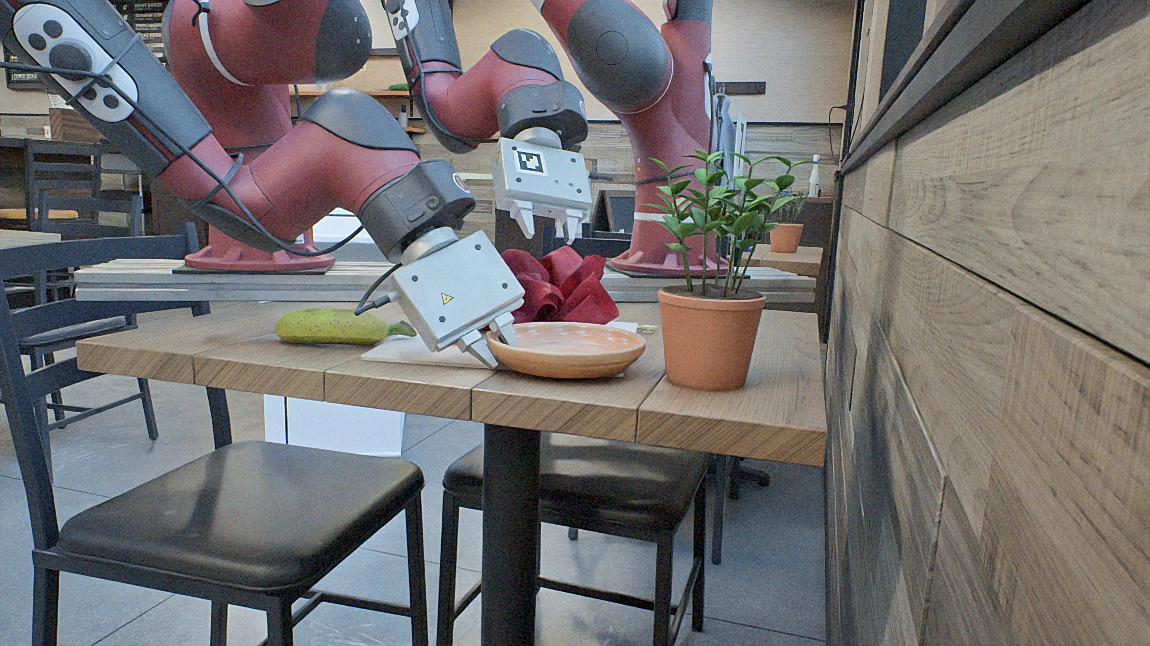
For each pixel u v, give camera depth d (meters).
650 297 1.219
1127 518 0.220
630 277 1.206
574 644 1.572
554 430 0.665
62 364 1.115
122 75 0.677
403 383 0.700
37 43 0.648
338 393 0.722
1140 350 0.233
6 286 4.784
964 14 0.498
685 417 0.629
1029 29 0.376
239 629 1.581
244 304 5.436
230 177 0.730
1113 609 0.224
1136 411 0.221
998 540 0.353
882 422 0.899
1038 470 0.305
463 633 1.596
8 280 4.792
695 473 1.319
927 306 0.652
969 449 0.441
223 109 1.047
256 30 0.921
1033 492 0.308
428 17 1.057
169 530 1.018
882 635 0.737
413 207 0.720
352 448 2.386
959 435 0.472
